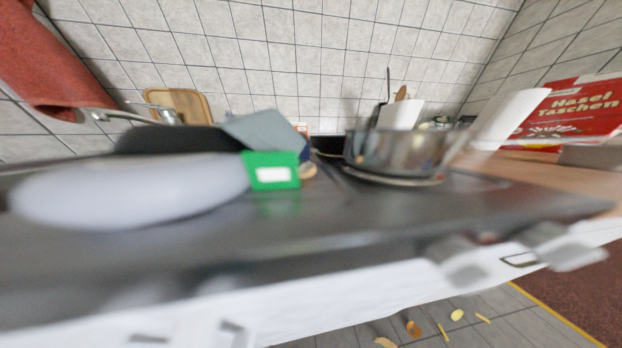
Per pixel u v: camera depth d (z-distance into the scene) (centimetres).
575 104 35.9
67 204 6.8
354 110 57.7
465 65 54.4
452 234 9.3
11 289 5.2
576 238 9.5
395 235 7.9
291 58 44.5
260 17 38.2
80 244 7.1
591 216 12.4
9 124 27.1
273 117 16.8
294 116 55.2
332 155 34.6
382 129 13.0
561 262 9.9
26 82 27.1
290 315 18.3
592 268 68.4
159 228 8.3
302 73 47.3
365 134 14.9
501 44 51.3
